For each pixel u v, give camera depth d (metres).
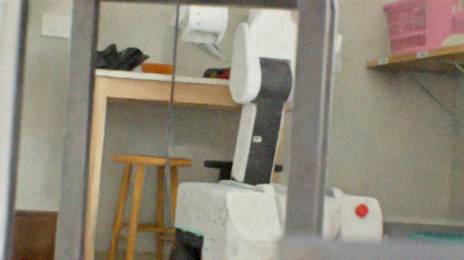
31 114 3.973
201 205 3.028
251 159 3.249
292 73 3.218
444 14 3.786
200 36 3.139
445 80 4.382
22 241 3.735
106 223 4.044
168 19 4.098
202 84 3.554
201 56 4.130
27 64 3.968
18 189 3.963
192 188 3.121
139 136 4.073
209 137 4.140
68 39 4.005
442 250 0.457
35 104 3.976
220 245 2.862
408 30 4.287
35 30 3.975
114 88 3.481
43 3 3.981
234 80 3.234
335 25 1.555
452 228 3.917
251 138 3.228
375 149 4.308
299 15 1.212
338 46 3.313
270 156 3.271
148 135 4.081
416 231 3.516
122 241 4.059
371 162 4.305
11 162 1.267
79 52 1.608
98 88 3.461
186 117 4.117
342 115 4.273
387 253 0.426
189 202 3.127
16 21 0.896
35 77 3.976
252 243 2.808
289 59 3.231
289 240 0.465
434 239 3.194
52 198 3.994
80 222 1.608
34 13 3.974
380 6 4.310
